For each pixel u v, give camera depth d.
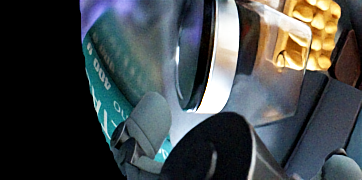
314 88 0.389
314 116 0.375
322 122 0.359
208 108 0.112
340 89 0.401
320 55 0.362
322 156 0.307
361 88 0.651
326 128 0.346
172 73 0.148
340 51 0.462
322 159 0.303
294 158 0.318
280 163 0.307
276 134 0.295
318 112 0.378
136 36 0.112
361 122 0.339
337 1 0.441
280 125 0.303
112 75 0.080
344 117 0.351
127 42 0.102
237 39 0.126
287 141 0.323
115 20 0.090
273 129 0.288
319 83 0.405
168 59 0.144
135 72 0.109
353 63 0.564
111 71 0.080
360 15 0.479
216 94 0.110
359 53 0.587
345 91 0.393
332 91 0.404
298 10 0.287
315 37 0.325
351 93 0.384
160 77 0.135
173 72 0.149
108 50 0.079
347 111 0.358
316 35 0.333
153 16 0.130
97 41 0.064
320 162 0.299
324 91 0.411
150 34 0.127
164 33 0.141
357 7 0.468
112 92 0.069
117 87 0.085
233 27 0.127
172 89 0.147
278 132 0.299
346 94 0.387
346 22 0.496
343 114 0.356
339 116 0.356
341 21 0.469
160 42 0.137
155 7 0.131
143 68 0.118
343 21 0.479
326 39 0.371
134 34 0.110
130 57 0.105
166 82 0.141
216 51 0.108
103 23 0.074
